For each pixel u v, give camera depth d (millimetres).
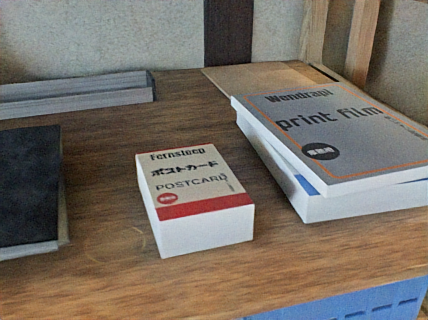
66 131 728
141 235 490
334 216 513
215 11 1012
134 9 966
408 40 1205
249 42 1074
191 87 918
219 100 852
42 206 483
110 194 562
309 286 422
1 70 953
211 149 565
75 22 946
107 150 669
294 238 485
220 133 722
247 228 471
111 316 390
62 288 420
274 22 1071
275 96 710
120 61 1015
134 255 461
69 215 523
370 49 1110
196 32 1030
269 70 1006
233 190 480
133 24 981
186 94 881
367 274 437
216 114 792
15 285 423
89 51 985
